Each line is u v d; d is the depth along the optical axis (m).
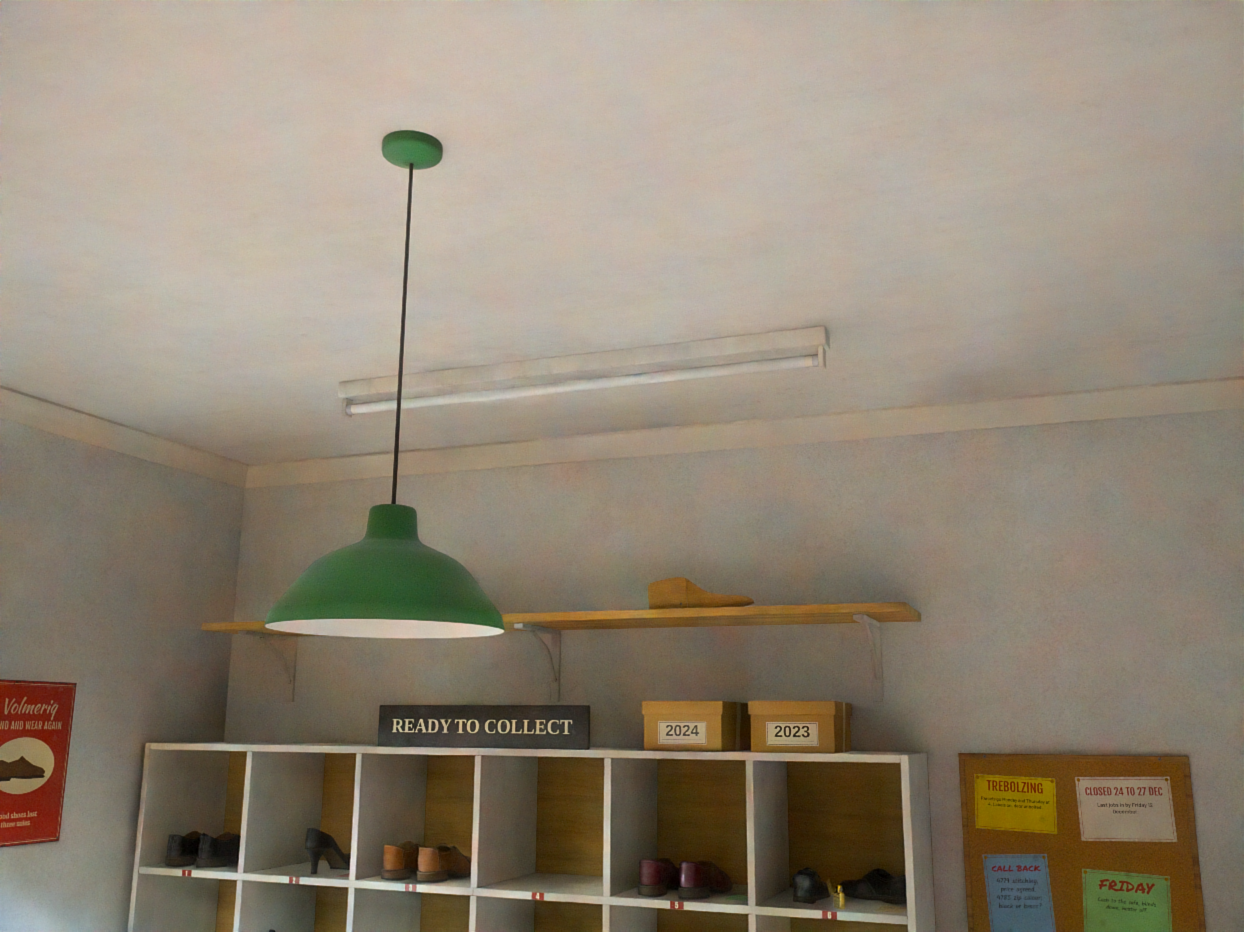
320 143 1.720
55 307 2.410
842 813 2.974
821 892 2.790
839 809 2.979
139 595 3.447
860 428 3.178
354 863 3.062
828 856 2.964
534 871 3.233
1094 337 2.546
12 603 3.030
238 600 3.836
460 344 2.625
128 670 3.385
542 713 2.961
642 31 1.436
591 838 3.201
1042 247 2.072
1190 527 2.843
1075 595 2.905
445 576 1.495
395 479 1.606
